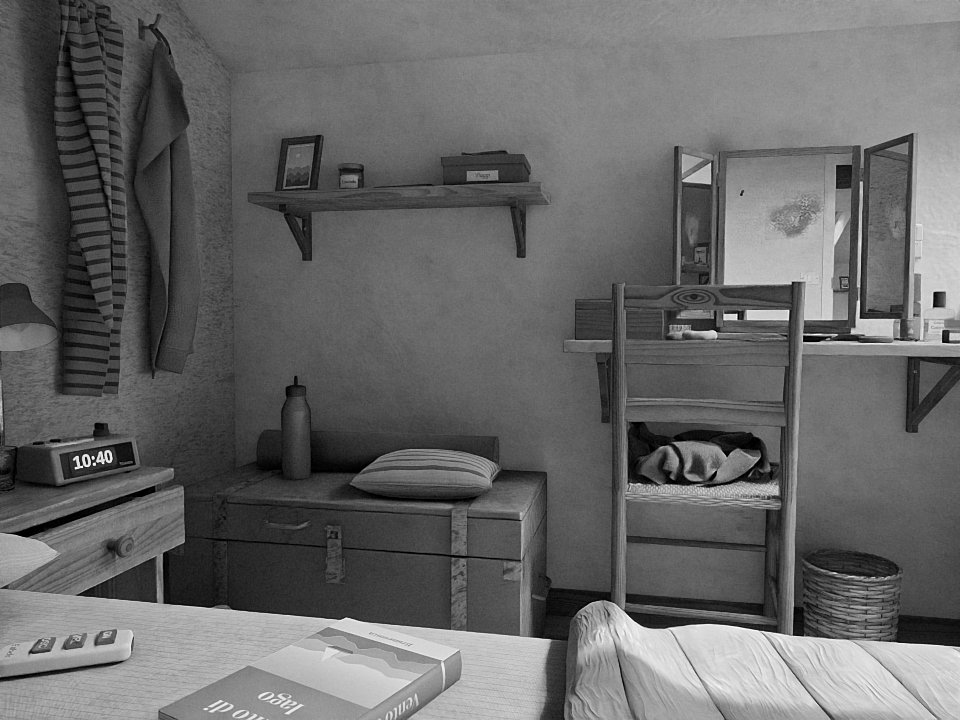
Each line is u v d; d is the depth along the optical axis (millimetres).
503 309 2038
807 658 604
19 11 1436
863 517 1872
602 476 2003
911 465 1843
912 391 1815
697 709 534
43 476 1168
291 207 2016
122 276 1616
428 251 2075
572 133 1977
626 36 1909
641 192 1947
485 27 1917
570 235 1991
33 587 983
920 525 1845
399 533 1554
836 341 1664
